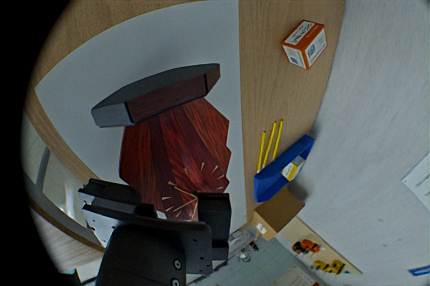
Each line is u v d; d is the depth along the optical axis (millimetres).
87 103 97
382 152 447
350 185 654
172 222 78
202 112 161
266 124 384
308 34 218
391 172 436
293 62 279
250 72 246
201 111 159
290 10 201
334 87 503
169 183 168
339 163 659
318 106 570
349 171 626
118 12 69
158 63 140
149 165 139
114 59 99
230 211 104
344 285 1176
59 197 464
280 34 229
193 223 82
